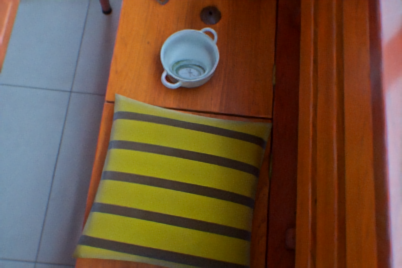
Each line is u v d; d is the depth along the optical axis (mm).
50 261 1263
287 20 1064
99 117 1410
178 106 976
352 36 568
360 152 500
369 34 490
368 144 479
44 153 1362
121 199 808
